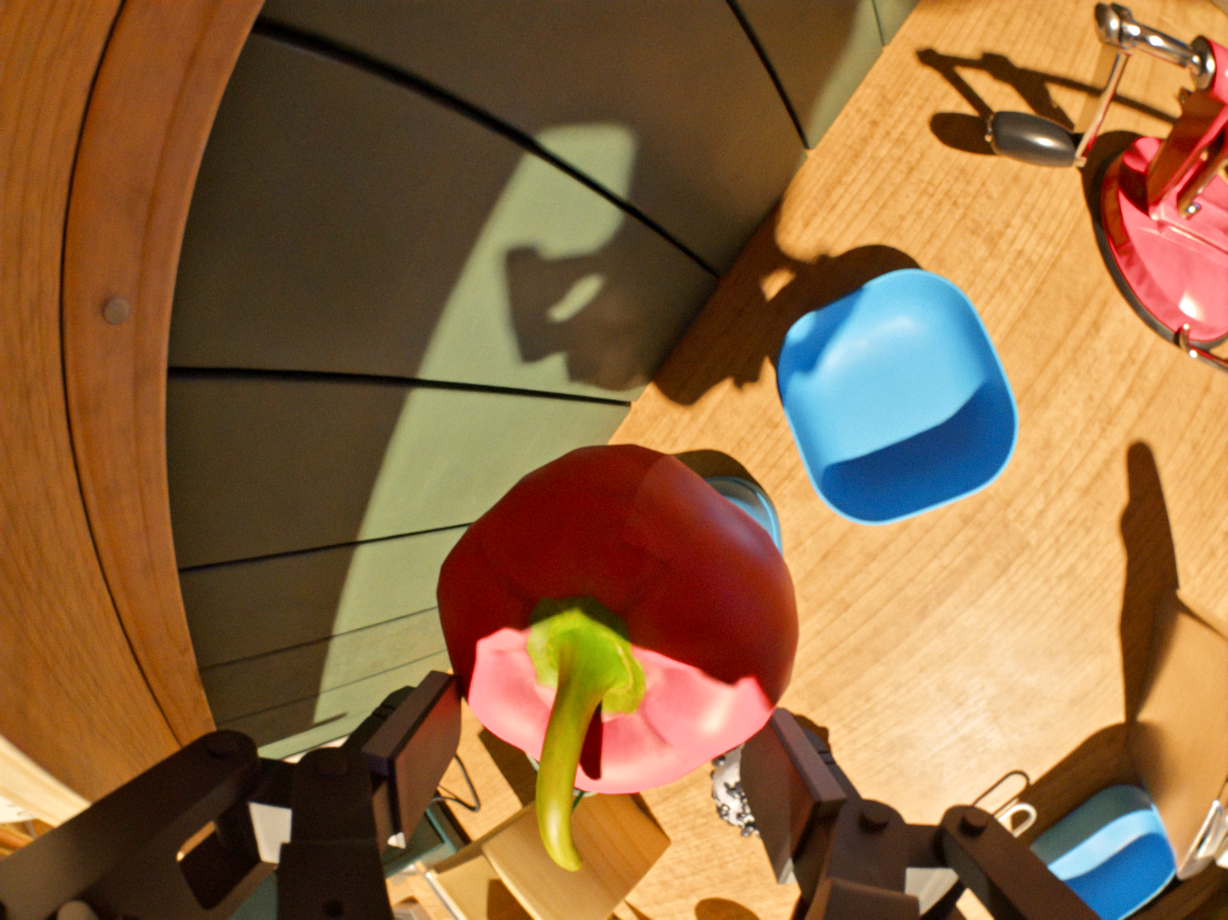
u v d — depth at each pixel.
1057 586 0.142
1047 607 0.145
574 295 0.184
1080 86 0.084
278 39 0.057
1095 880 0.082
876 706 0.204
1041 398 0.145
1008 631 0.159
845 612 0.217
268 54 0.057
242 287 0.096
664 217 0.180
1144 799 0.070
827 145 0.195
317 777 0.051
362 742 0.069
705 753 0.080
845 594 0.217
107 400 0.075
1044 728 0.139
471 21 0.078
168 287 0.072
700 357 0.262
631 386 0.270
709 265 0.229
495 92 0.100
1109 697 0.114
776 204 0.220
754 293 0.236
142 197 0.054
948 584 0.181
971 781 0.163
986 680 0.165
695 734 0.077
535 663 0.094
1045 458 0.146
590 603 0.084
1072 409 0.135
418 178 0.108
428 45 0.078
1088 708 0.122
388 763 0.062
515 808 0.416
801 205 0.212
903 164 0.171
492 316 0.166
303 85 0.069
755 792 0.081
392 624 0.296
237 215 0.082
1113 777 0.101
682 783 0.286
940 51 0.135
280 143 0.076
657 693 0.083
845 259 0.202
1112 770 0.103
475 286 0.150
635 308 0.216
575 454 0.093
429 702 0.081
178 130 0.050
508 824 0.256
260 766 0.052
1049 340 0.139
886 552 0.202
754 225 0.222
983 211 0.149
